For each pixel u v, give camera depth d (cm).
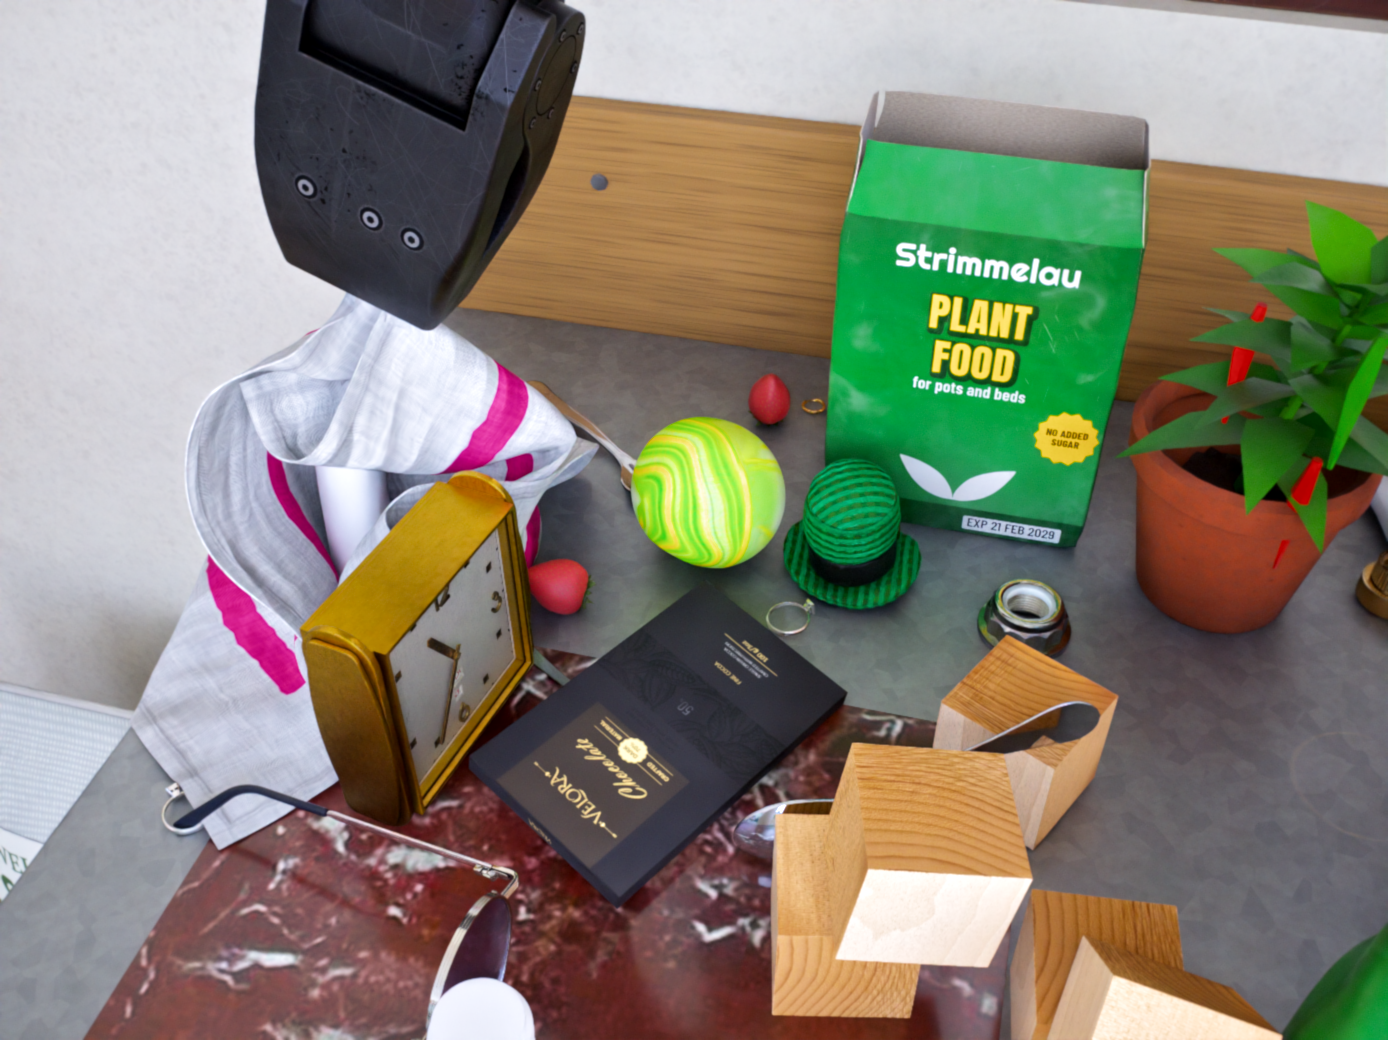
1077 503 61.4
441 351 49.6
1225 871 49.7
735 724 53.4
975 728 49.1
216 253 84.7
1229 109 63.5
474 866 45.6
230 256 84.5
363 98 41.2
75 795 96.4
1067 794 50.6
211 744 54.2
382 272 45.4
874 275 56.7
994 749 47.7
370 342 49.1
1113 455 68.8
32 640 117.5
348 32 40.5
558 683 56.6
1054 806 49.8
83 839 50.9
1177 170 64.5
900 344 58.5
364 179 42.9
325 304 85.1
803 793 52.4
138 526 103.7
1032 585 59.0
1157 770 53.3
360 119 41.7
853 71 67.0
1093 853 50.4
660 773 51.4
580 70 70.7
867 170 54.4
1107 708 49.4
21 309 92.2
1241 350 51.0
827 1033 44.8
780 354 75.8
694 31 67.8
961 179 53.6
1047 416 58.9
